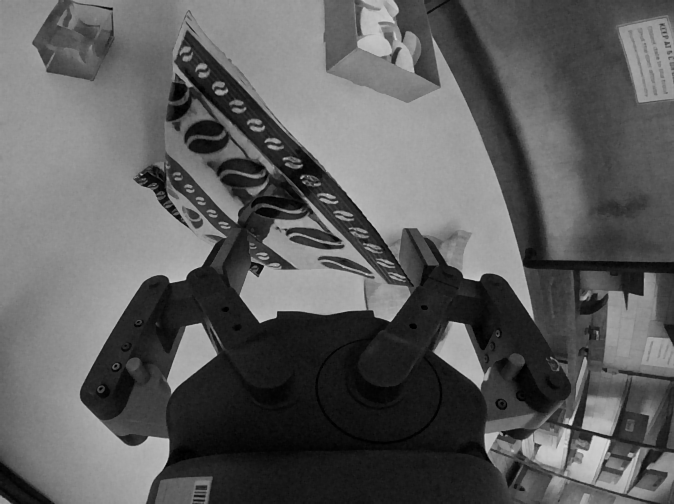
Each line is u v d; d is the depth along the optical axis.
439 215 0.412
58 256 0.161
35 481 0.121
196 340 0.226
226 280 0.114
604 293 1.253
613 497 2.037
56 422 0.147
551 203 0.580
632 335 1.220
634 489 1.718
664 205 0.363
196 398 0.061
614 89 0.336
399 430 0.057
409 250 0.135
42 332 0.150
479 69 0.511
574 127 0.442
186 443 0.051
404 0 0.349
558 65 0.390
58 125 0.153
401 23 0.362
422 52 0.340
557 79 0.409
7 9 0.096
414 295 0.089
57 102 0.150
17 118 0.130
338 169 0.309
